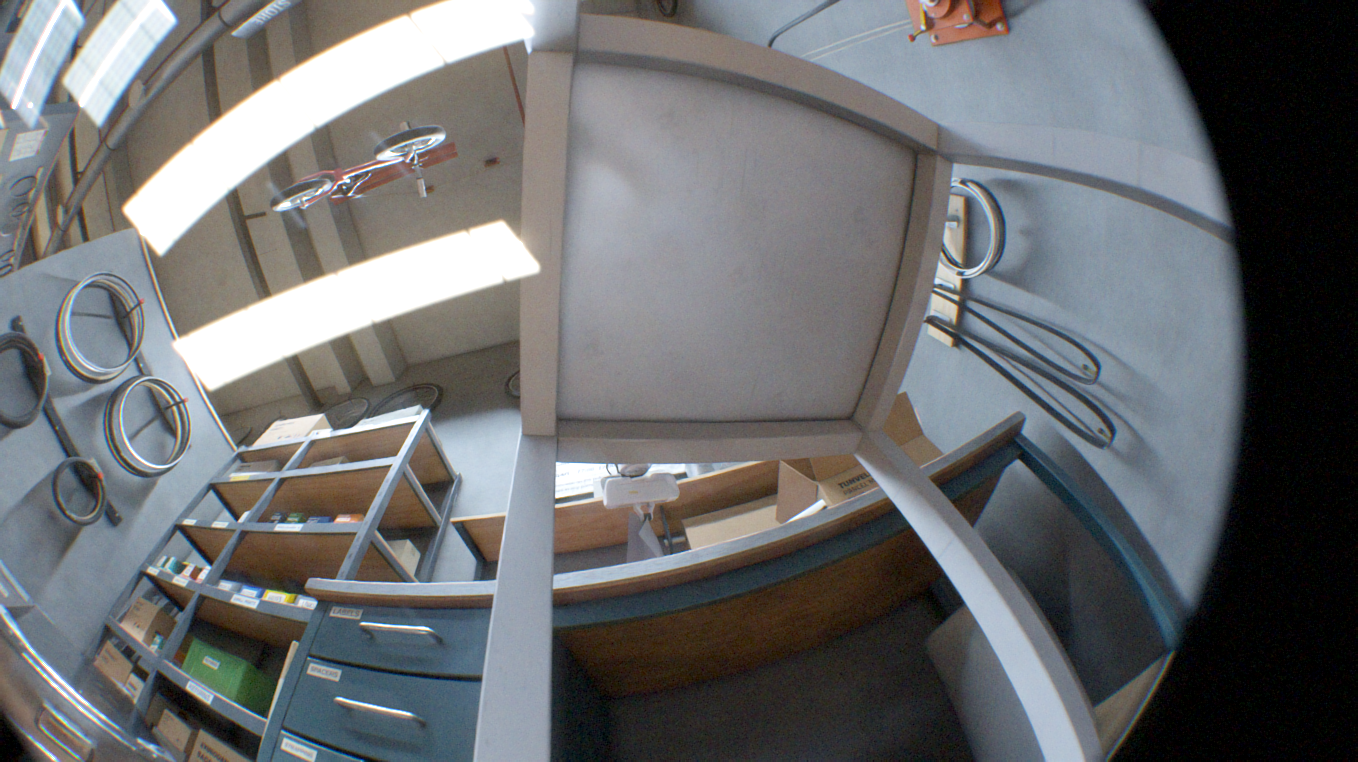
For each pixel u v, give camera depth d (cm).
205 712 63.1
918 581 70.0
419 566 147.6
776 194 32.1
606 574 56.0
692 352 39.1
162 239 300.9
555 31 20.1
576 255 34.8
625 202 32.7
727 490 129.2
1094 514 19.9
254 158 253.0
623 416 42.3
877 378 38.8
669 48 23.7
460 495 188.0
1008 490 53.5
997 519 56.3
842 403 42.5
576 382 40.4
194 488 184.7
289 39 206.2
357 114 274.9
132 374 148.3
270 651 100.2
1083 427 29.8
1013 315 46.6
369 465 147.4
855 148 29.4
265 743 28.0
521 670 17.2
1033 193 35.9
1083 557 22.3
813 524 52.2
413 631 49.5
